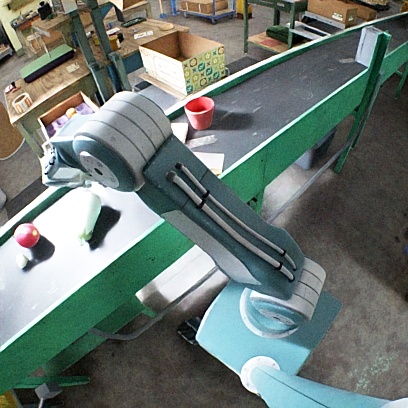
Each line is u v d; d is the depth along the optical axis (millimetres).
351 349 1164
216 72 1313
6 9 3314
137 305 1087
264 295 398
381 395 976
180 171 289
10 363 541
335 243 1521
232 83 1147
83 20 2244
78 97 1267
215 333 565
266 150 814
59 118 1258
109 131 241
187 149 298
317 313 565
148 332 1329
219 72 1327
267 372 335
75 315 646
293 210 1675
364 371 1080
